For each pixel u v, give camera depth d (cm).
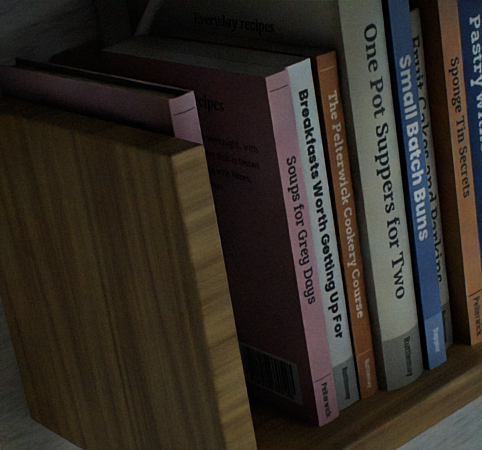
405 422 73.5
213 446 65.8
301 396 73.4
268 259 70.9
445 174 75.5
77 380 75.7
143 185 61.7
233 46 72.5
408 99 71.0
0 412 82.2
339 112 69.2
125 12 81.2
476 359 77.5
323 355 72.0
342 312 72.9
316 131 68.7
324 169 69.6
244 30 73.6
